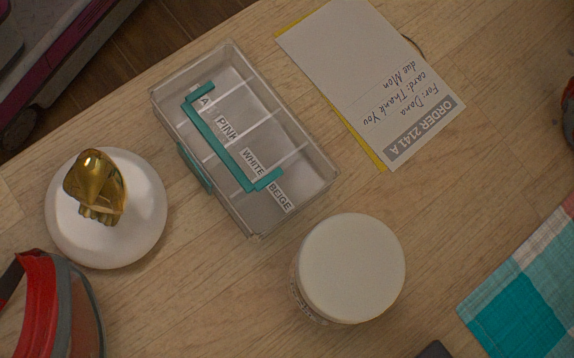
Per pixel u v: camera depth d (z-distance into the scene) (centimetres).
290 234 47.4
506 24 54.7
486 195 48.9
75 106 147.9
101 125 49.9
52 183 46.1
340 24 53.7
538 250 47.1
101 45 147.9
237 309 45.3
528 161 50.0
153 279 45.8
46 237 46.6
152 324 44.7
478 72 52.8
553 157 50.2
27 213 47.2
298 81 51.8
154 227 45.2
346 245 40.6
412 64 52.6
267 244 47.0
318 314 44.1
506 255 47.1
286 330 44.8
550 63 53.5
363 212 48.1
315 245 40.6
